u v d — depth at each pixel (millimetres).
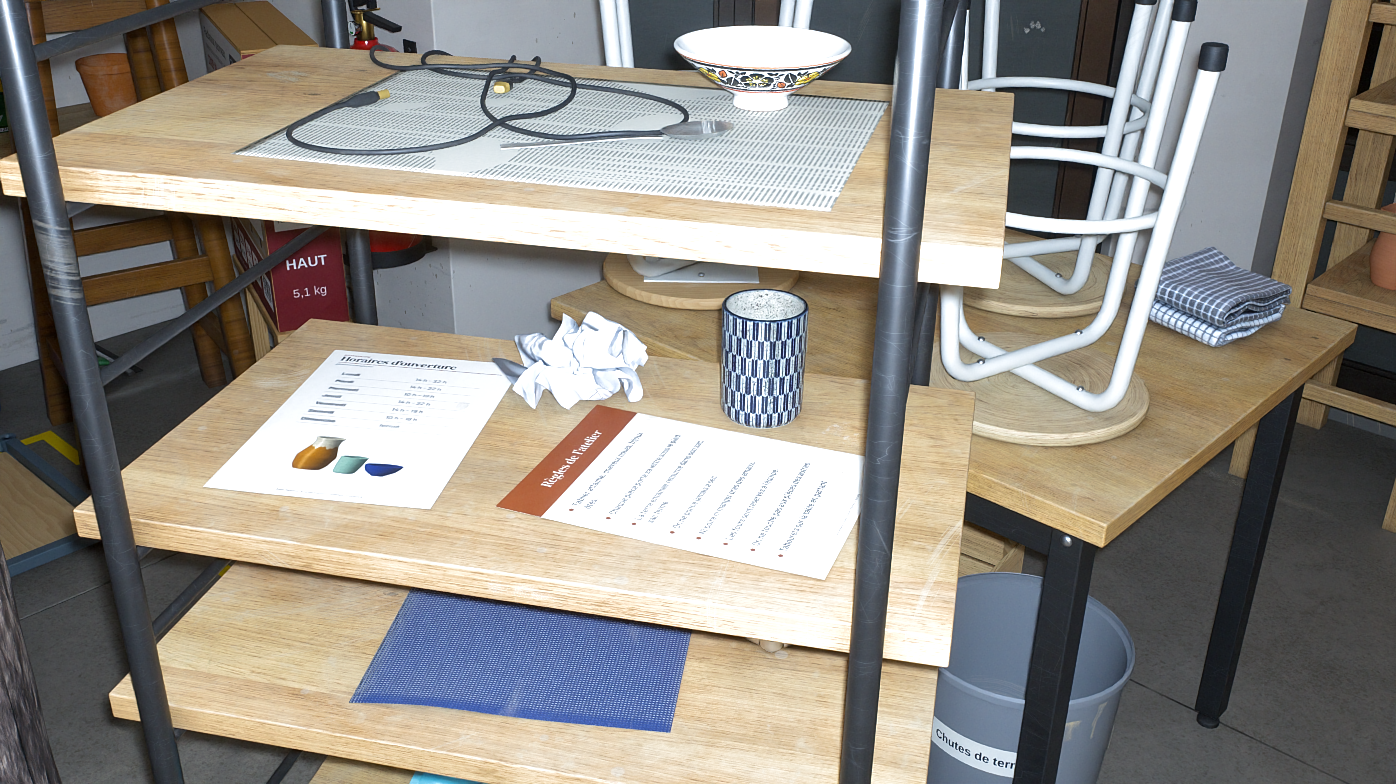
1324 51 2548
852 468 1231
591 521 1144
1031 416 1596
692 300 1911
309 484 1194
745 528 1137
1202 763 2131
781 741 1194
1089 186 3096
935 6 780
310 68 1294
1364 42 2513
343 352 1444
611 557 1096
